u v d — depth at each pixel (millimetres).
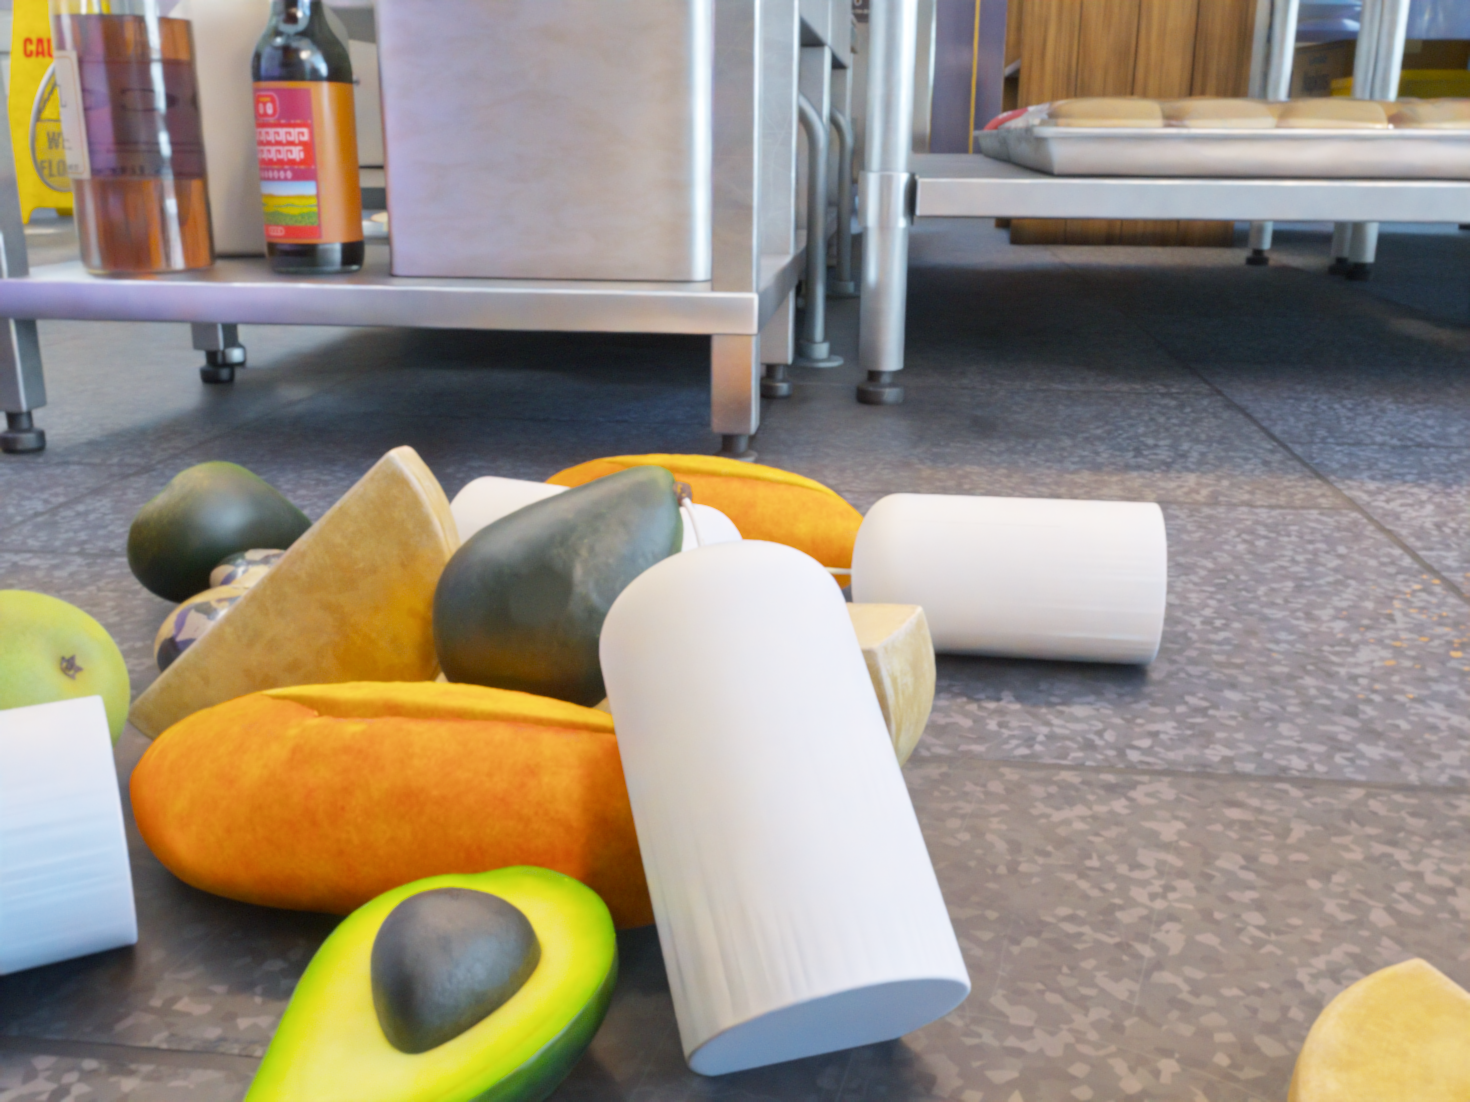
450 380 1299
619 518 450
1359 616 672
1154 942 399
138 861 441
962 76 3863
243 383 1278
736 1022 305
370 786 380
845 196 1940
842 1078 341
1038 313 1811
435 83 934
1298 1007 370
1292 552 775
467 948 309
